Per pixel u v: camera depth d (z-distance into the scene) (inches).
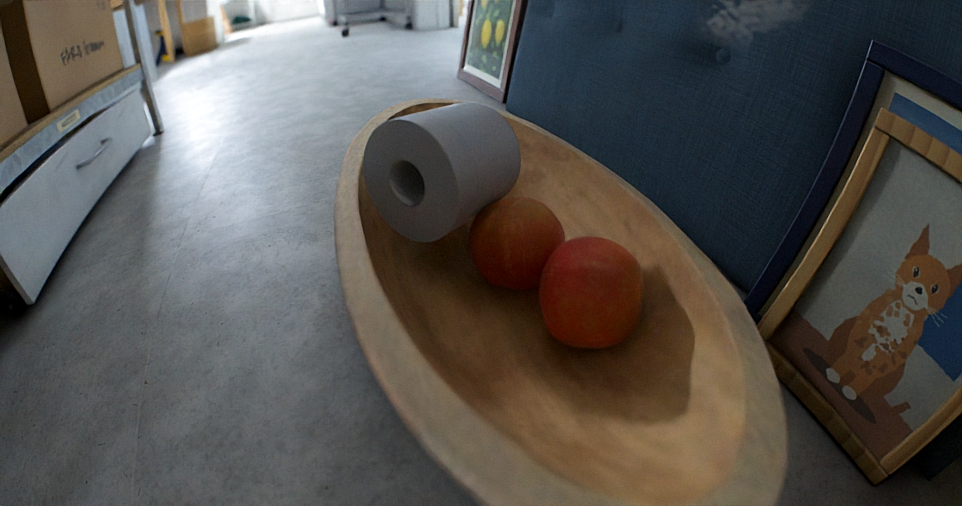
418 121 10.76
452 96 35.30
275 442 9.22
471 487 5.47
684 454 6.33
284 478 8.40
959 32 4.26
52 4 11.59
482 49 35.76
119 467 7.24
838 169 9.03
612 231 13.61
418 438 6.26
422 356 7.42
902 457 6.10
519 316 12.59
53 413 7.69
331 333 12.66
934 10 4.81
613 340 9.71
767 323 11.38
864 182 7.88
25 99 11.78
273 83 43.47
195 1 92.48
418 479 8.85
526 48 25.62
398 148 11.42
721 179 14.08
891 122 6.74
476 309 12.77
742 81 12.47
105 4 19.07
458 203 11.07
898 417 6.68
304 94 37.57
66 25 13.89
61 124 14.12
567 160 15.96
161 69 78.83
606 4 18.37
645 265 11.73
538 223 11.64
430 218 11.97
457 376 9.69
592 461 6.96
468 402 7.68
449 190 11.03
